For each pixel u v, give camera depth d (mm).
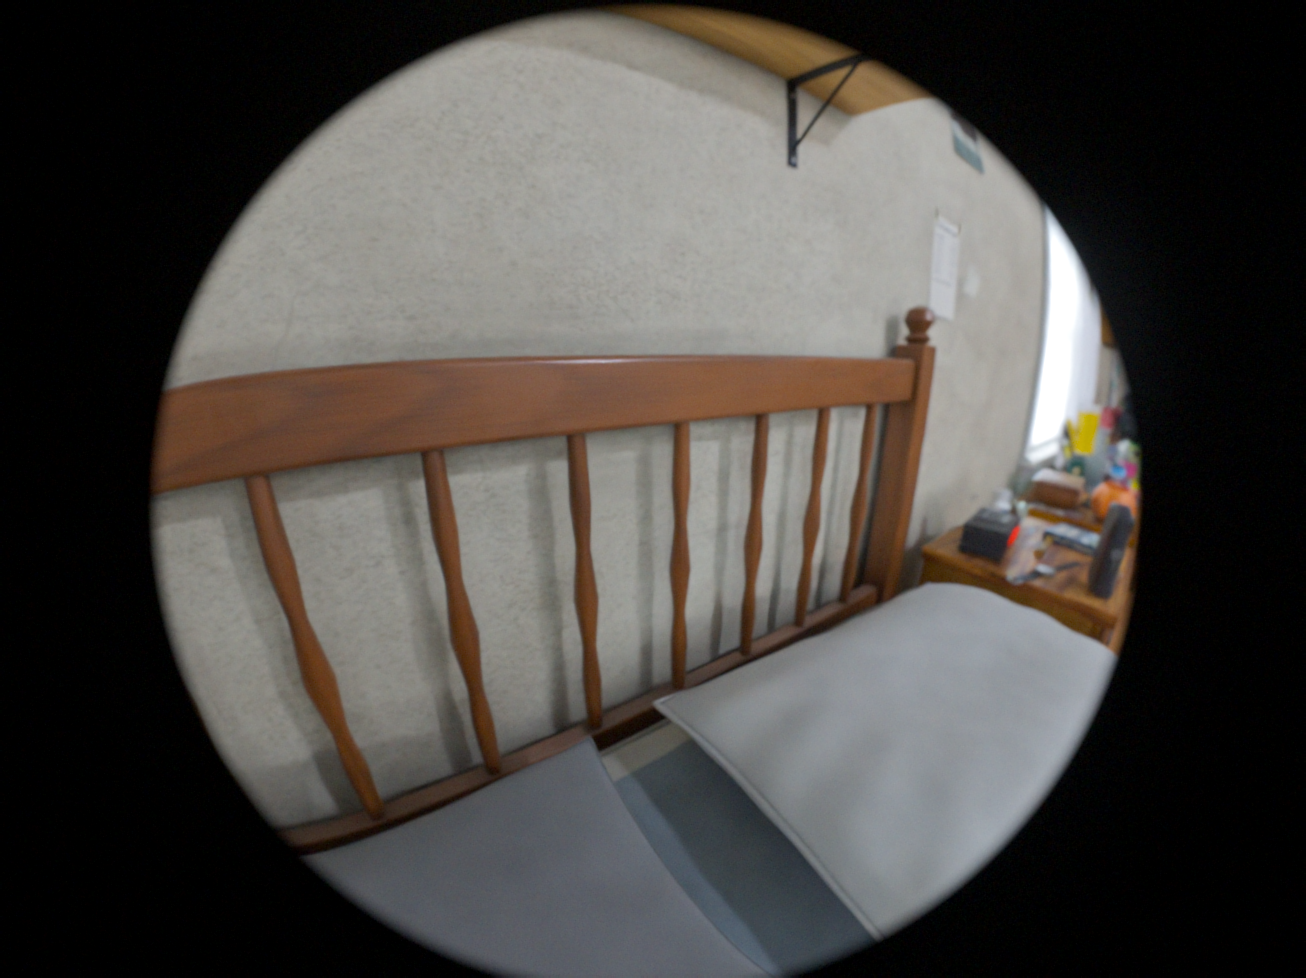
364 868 254
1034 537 926
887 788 333
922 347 767
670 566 594
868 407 756
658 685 715
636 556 617
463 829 306
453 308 410
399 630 461
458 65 339
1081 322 1477
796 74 520
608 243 476
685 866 391
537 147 406
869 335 787
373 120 320
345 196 332
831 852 323
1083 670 424
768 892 361
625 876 287
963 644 499
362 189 337
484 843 293
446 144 362
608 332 506
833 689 446
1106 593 635
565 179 431
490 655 531
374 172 338
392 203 355
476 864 273
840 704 424
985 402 1200
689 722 480
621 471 566
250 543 361
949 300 930
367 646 445
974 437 1209
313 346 353
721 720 454
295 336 343
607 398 453
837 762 371
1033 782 299
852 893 297
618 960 219
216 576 348
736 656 730
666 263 523
